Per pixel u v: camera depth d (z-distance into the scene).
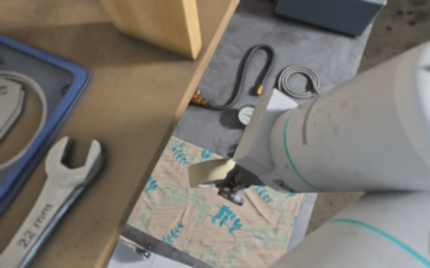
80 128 0.248
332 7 0.753
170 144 0.742
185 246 0.653
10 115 0.250
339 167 0.210
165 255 0.651
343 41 0.815
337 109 0.204
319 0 0.750
